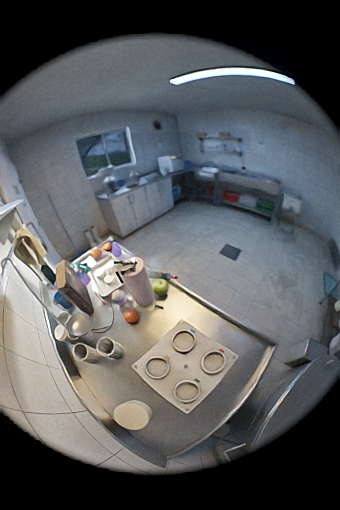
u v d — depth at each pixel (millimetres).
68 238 2289
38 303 555
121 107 1516
